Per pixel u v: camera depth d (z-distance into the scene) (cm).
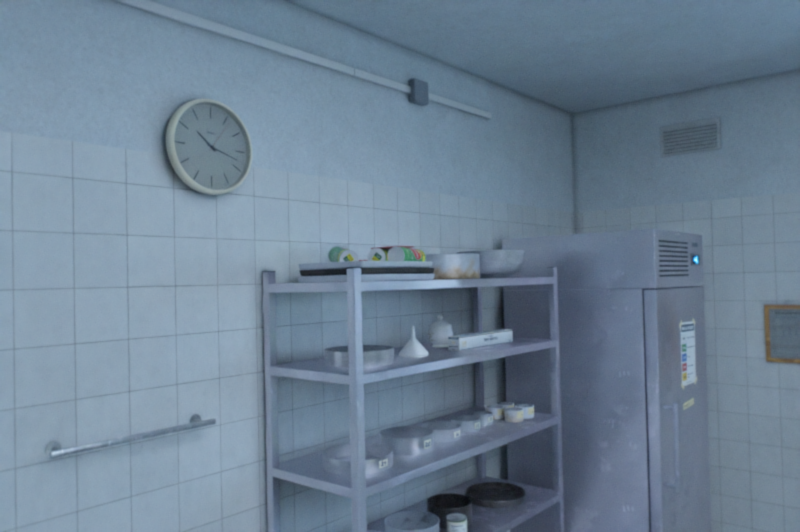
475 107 328.6
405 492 278.8
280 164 232.7
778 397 337.1
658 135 376.6
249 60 223.8
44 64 173.2
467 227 320.0
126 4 190.0
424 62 298.0
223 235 213.8
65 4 177.8
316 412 242.0
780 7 252.9
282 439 229.6
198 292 206.1
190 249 204.4
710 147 357.8
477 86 330.6
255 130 224.8
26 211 168.8
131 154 190.8
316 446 241.5
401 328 280.1
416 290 288.6
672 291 299.9
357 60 264.5
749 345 345.9
